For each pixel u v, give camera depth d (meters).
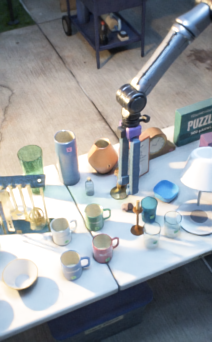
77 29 4.267
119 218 1.918
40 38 4.510
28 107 3.718
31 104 3.745
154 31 4.523
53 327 2.067
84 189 2.043
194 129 2.180
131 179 1.761
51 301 1.658
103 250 1.696
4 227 1.897
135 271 1.734
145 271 1.732
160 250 1.797
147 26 4.601
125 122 1.608
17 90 3.894
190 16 1.465
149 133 2.071
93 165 2.042
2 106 3.741
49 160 3.264
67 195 2.022
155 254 1.784
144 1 3.805
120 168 1.824
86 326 2.065
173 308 2.420
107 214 1.936
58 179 2.094
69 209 1.964
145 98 1.544
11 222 1.805
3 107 3.731
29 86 3.929
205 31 4.485
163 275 2.563
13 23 4.737
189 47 4.284
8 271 1.702
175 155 2.177
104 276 1.723
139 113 1.590
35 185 1.691
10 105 3.746
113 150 2.042
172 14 4.762
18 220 1.928
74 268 1.657
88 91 3.844
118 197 1.992
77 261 1.738
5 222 1.923
